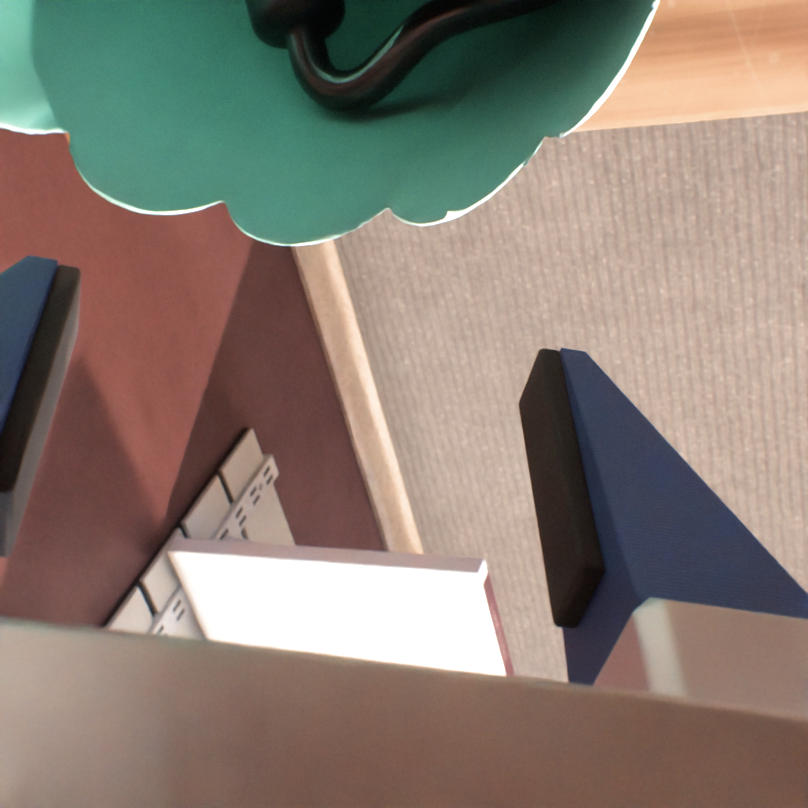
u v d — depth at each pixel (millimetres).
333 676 54
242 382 1208
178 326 1103
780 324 1236
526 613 1628
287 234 264
